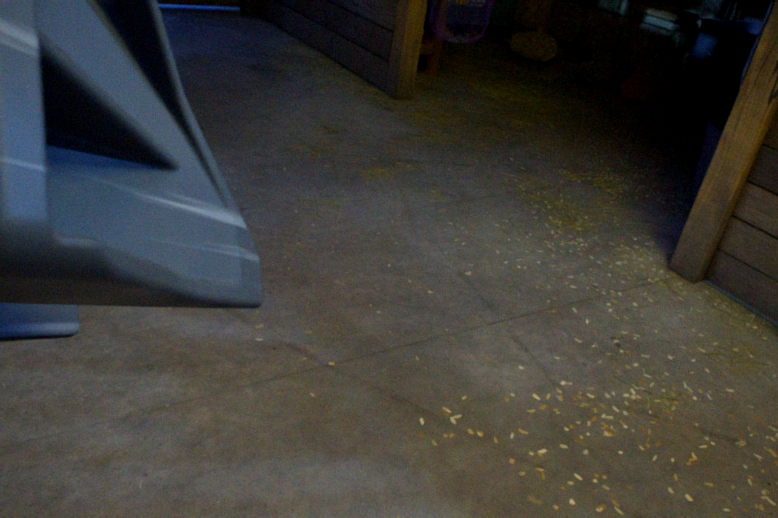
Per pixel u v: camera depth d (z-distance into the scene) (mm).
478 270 2636
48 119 84
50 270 65
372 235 2763
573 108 4948
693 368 2263
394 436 1788
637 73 5309
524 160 3817
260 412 1793
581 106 5024
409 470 1692
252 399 1831
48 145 87
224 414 1768
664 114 5175
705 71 5506
